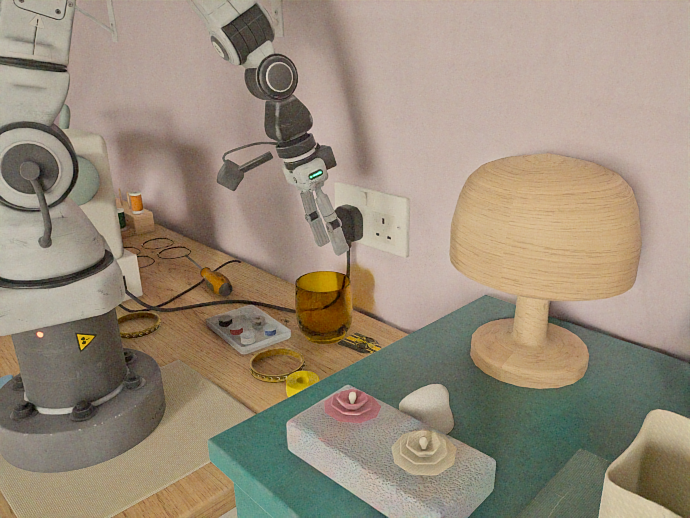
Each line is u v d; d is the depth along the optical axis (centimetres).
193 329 84.5
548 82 59.7
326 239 73.3
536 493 39.5
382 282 86.2
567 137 59.8
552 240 44.7
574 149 59.6
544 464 42.1
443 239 75.5
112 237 88.6
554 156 48.6
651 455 32.3
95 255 56.0
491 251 47.5
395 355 57.1
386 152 78.8
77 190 80.9
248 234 110.2
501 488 40.0
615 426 46.1
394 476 37.3
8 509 52.2
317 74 84.7
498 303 67.8
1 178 49.5
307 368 73.9
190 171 120.4
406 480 36.9
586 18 55.3
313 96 86.6
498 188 47.2
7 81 48.6
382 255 84.7
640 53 52.7
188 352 78.2
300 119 63.4
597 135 57.5
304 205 70.9
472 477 37.1
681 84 51.0
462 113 68.3
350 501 39.1
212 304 92.0
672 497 32.2
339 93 82.4
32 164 49.3
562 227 44.4
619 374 53.2
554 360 52.2
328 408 42.6
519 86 62.2
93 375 57.9
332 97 83.6
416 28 69.9
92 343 57.1
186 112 115.2
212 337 82.1
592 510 35.1
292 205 97.6
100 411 57.8
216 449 44.6
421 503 35.1
